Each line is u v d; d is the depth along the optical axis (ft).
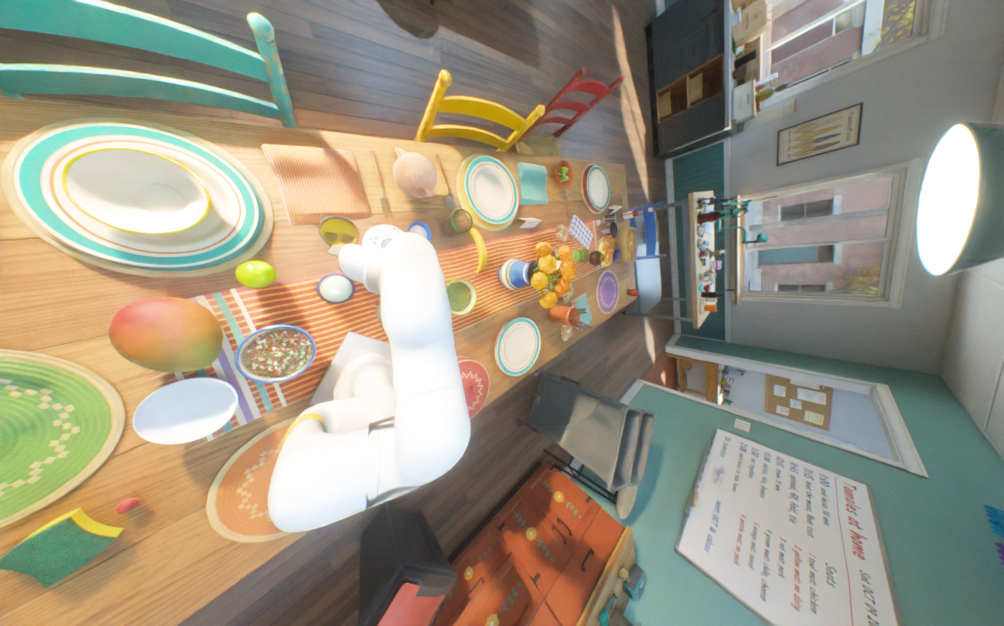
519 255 3.260
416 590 3.309
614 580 4.584
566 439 5.387
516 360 3.222
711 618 4.659
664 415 9.535
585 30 8.120
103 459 1.311
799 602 4.605
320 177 1.850
